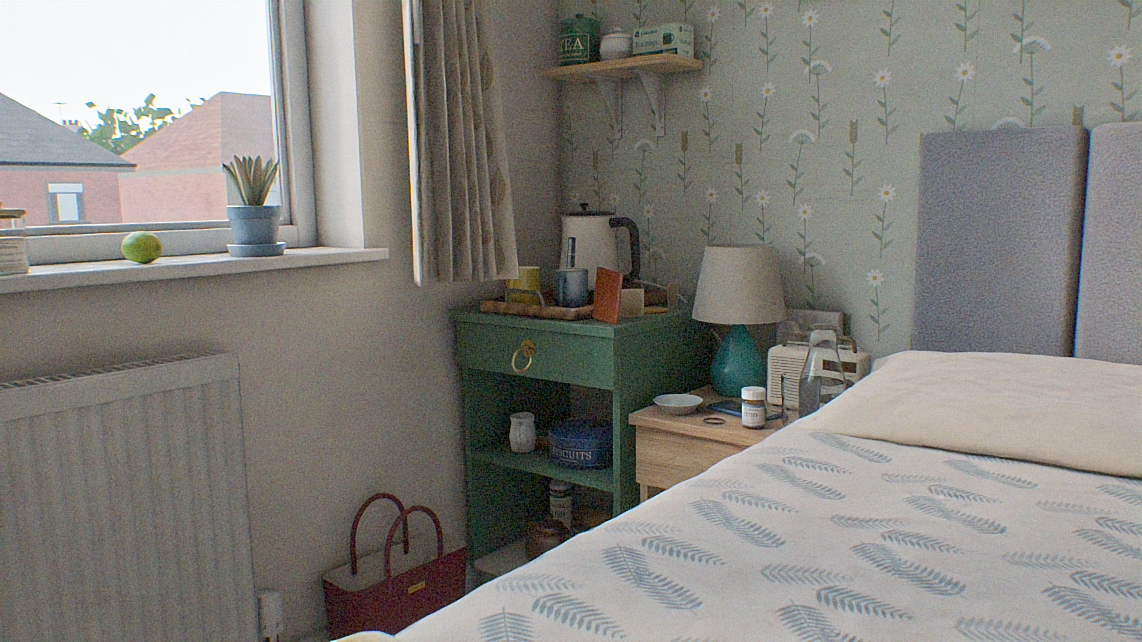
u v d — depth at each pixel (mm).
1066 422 1125
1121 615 733
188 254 1699
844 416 1279
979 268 1635
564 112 2308
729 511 978
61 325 1378
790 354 1764
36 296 1346
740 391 1875
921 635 707
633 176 2197
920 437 1203
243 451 1547
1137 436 1074
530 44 2203
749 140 1986
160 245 1484
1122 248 1488
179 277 1495
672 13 2068
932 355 1488
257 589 1702
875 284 1847
